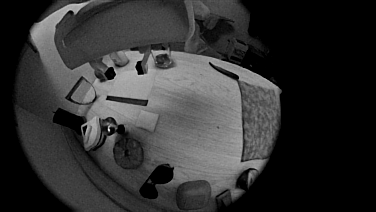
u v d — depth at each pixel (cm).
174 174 17.3
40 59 16.9
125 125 27.6
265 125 10.2
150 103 29.9
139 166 21.1
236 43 79.1
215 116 20.9
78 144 28.9
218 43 119.8
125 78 39.0
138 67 11.5
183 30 6.4
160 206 12.2
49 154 12.0
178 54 37.2
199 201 8.1
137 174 19.9
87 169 18.3
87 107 40.4
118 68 46.4
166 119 25.7
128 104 32.6
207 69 28.7
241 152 12.4
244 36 65.5
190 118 23.4
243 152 11.7
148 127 25.5
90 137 24.6
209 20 70.6
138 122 27.4
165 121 25.5
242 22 47.3
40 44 13.7
